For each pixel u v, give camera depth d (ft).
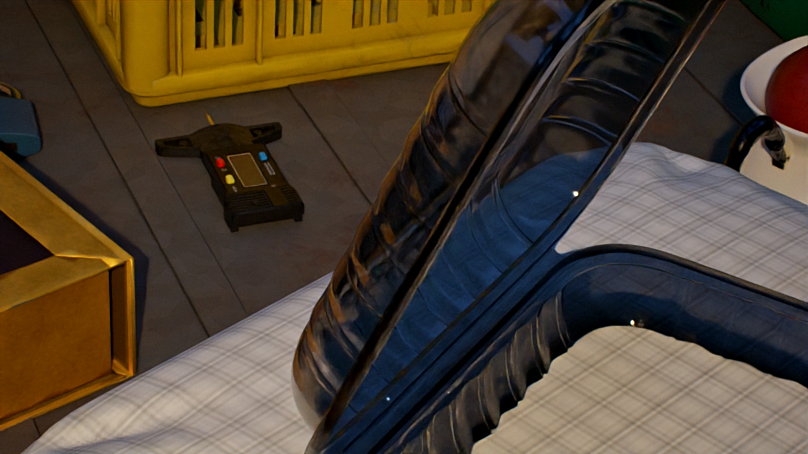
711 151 4.023
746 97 3.500
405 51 4.157
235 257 3.639
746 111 4.137
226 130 3.914
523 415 2.613
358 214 3.773
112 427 2.608
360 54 4.119
